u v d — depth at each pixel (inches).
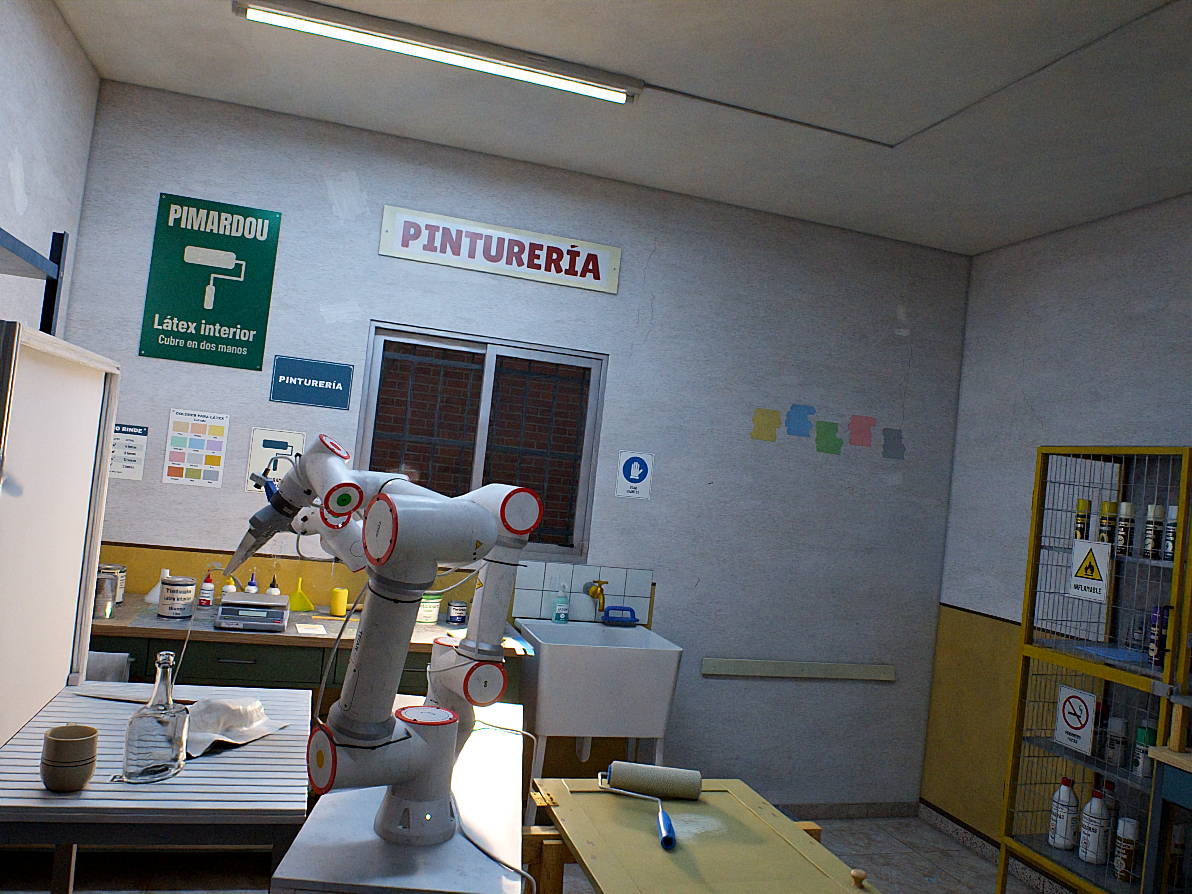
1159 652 110.59
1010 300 160.72
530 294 146.80
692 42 100.59
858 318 164.92
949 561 168.66
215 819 62.54
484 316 144.56
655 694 131.80
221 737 74.37
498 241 144.78
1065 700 117.74
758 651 158.65
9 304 104.07
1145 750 111.23
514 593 145.63
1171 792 98.34
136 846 109.09
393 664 58.20
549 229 147.78
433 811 62.34
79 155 123.11
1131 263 135.91
